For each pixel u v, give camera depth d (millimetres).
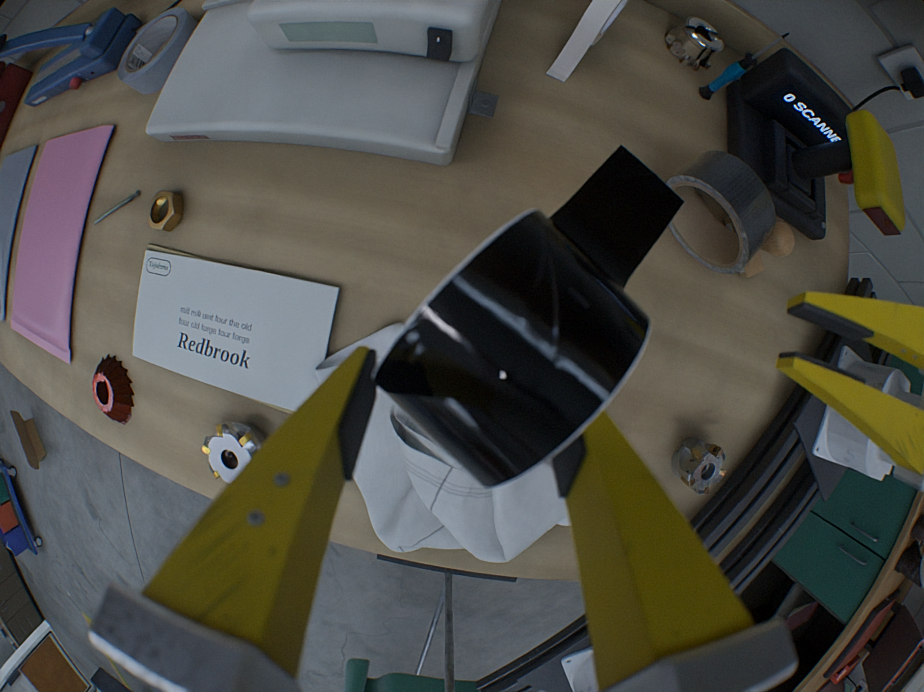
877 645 398
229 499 51
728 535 309
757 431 339
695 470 297
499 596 1347
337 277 305
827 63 201
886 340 68
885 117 190
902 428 59
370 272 305
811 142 252
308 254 301
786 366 88
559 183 302
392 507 318
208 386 311
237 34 231
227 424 282
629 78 289
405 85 249
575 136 297
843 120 184
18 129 228
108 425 311
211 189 289
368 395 95
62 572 1318
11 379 1136
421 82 249
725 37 269
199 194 288
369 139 258
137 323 292
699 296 318
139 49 226
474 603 1348
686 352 324
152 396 310
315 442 67
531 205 303
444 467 289
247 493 53
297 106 247
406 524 297
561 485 83
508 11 277
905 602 420
